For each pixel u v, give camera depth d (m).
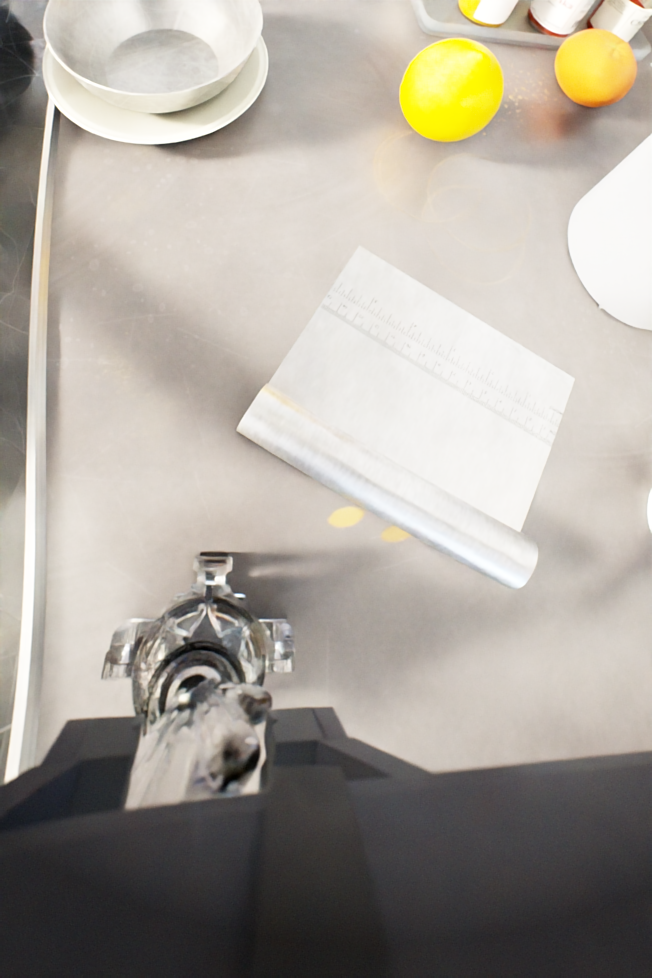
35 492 0.196
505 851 0.054
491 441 0.262
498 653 0.217
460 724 0.201
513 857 0.053
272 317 0.264
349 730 0.191
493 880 0.050
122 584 0.194
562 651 0.223
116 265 0.254
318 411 0.248
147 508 0.209
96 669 0.179
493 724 0.203
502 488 0.252
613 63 0.361
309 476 0.234
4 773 0.160
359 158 0.322
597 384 0.294
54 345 0.229
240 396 0.242
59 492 0.203
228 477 0.224
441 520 0.215
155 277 0.257
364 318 0.275
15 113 0.270
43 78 0.285
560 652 0.223
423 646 0.211
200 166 0.292
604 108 0.411
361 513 0.231
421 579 0.224
